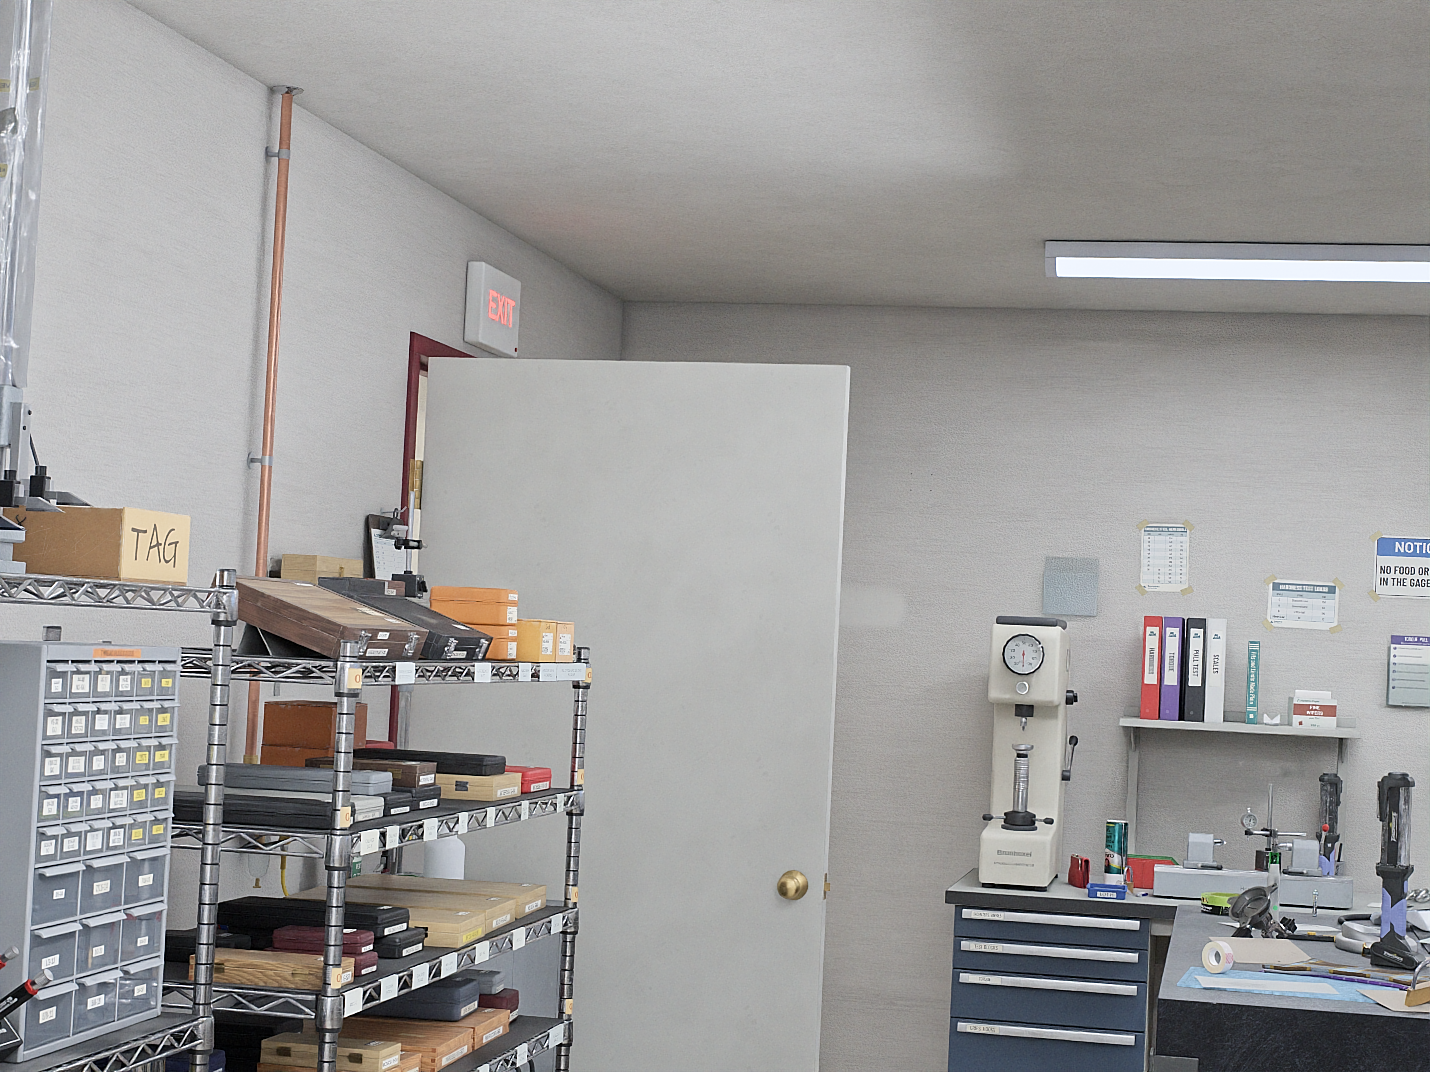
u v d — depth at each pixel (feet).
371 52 14.423
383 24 13.737
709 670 17.850
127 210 13.615
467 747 18.271
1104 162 16.600
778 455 17.812
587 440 18.172
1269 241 19.371
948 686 23.730
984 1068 21.113
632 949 17.878
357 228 17.151
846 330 24.126
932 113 15.341
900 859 23.739
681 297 24.126
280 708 13.194
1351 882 21.016
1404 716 22.828
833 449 17.715
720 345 24.384
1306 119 15.012
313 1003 15.439
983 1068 21.114
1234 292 22.101
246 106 15.175
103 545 9.342
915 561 23.862
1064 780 22.458
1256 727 22.081
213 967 10.140
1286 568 23.122
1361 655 22.938
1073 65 13.926
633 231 20.339
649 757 17.925
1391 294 21.782
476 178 18.289
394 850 17.275
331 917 10.465
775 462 17.815
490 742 18.229
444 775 12.997
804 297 23.720
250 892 15.710
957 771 23.669
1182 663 22.811
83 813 9.290
